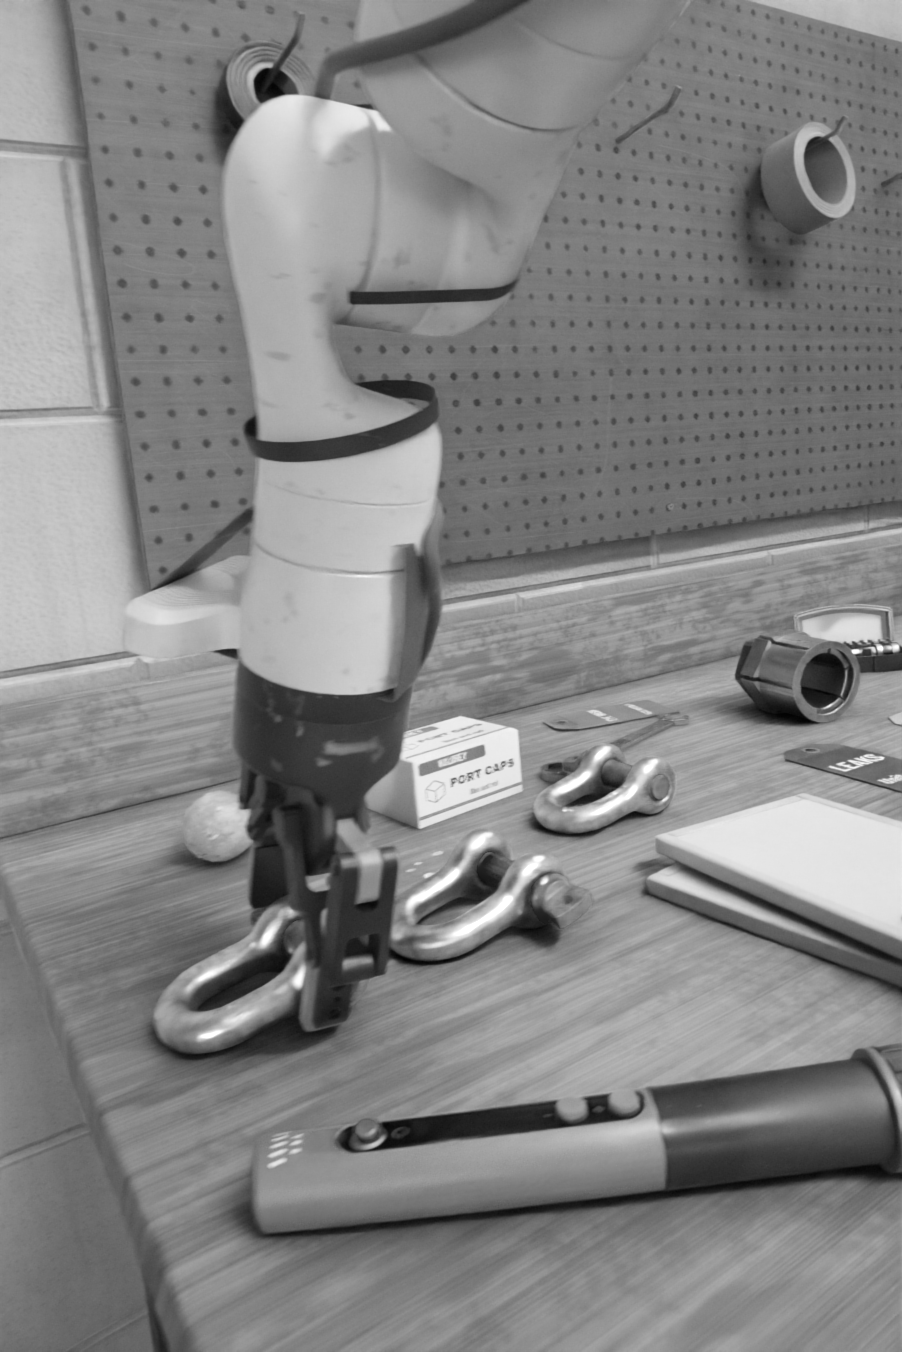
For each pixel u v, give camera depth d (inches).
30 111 27.90
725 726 32.96
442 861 23.34
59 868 25.29
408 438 13.14
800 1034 15.10
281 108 11.40
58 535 29.58
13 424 28.66
